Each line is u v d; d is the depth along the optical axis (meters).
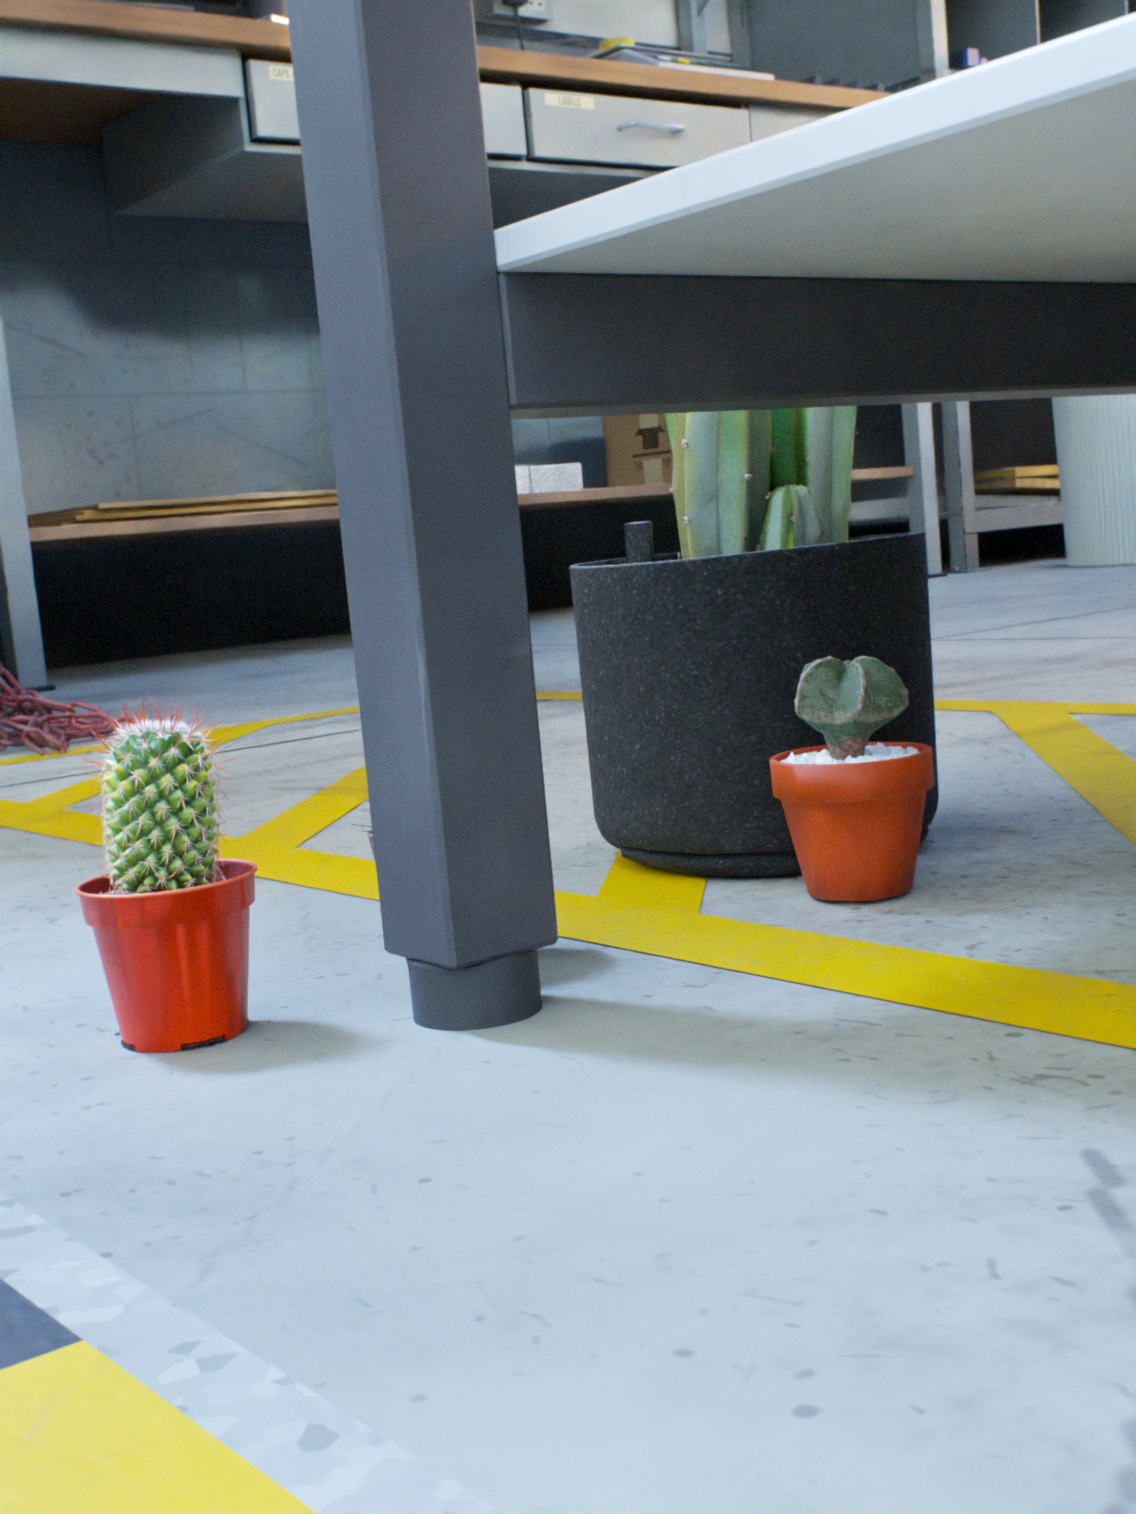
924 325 0.626
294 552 3.289
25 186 2.954
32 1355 0.332
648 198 0.463
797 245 0.523
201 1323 0.341
